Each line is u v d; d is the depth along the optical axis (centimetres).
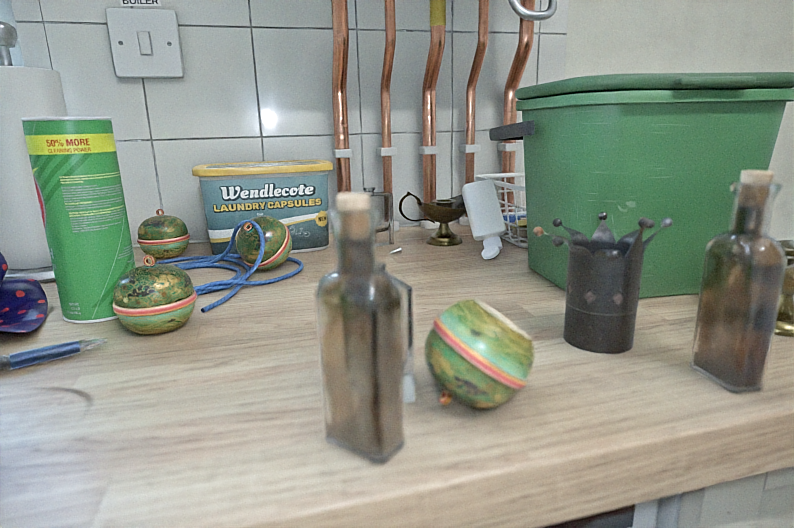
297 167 65.3
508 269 58.9
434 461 25.7
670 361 35.6
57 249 43.7
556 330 41.4
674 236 46.3
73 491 24.2
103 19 67.0
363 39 76.1
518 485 25.3
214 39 71.0
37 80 56.4
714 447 28.3
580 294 36.9
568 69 86.5
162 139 72.5
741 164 45.1
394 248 70.2
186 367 36.5
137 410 31.0
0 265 46.6
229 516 22.4
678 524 37.7
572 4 83.8
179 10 69.0
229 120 74.1
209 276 59.0
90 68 68.0
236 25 71.2
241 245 58.3
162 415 30.4
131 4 67.4
